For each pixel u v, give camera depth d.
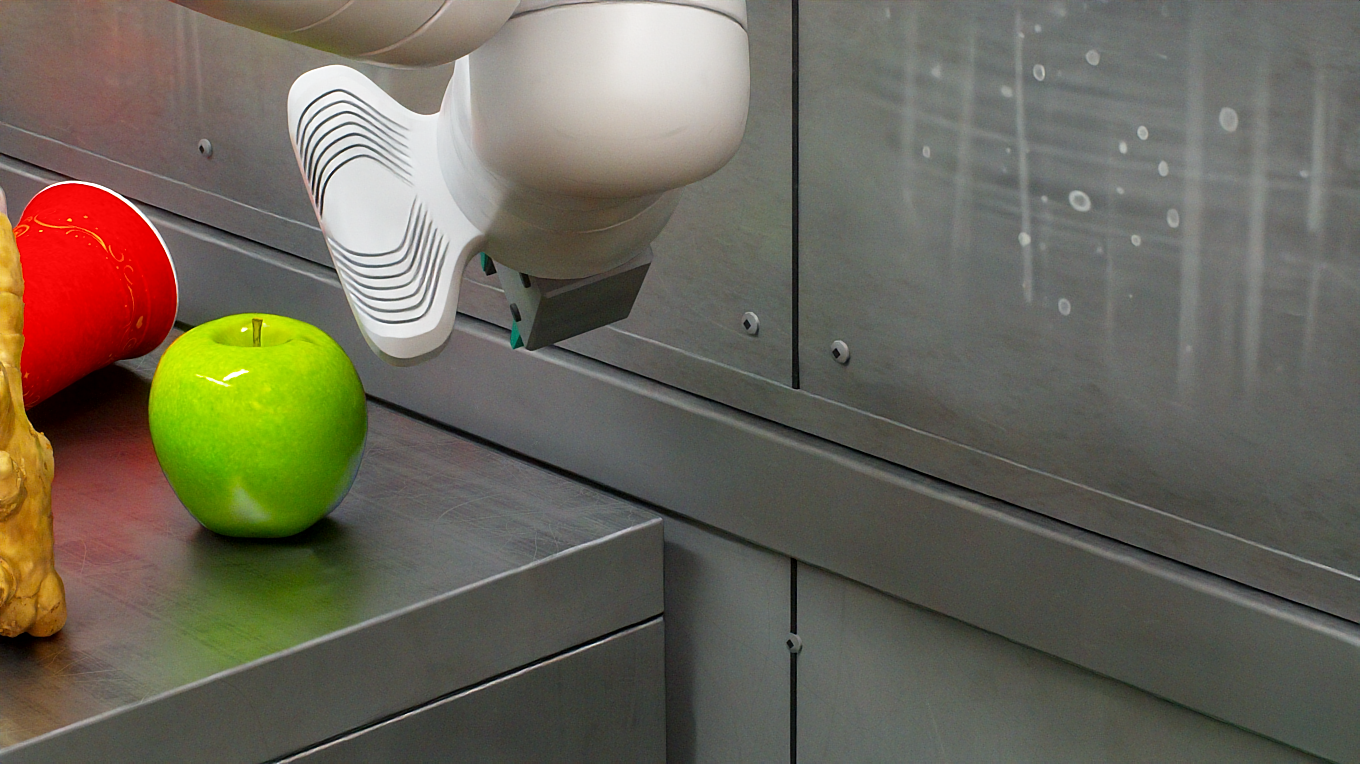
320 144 1.016
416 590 1.208
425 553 1.238
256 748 1.161
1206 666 1.105
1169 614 1.111
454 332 1.355
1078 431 1.135
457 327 1.353
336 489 1.245
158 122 1.491
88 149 1.538
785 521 1.238
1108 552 1.127
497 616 1.223
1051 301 1.131
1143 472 1.119
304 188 1.422
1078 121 1.104
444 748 1.221
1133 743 1.145
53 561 1.164
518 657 1.235
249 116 1.440
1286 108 1.041
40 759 1.099
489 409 1.350
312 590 1.207
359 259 1.011
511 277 1.105
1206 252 1.078
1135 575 1.119
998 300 1.149
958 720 1.204
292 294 1.430
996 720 1.190
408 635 1.196
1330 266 1.042
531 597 1.233
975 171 1.143
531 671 1.242
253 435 1.216
